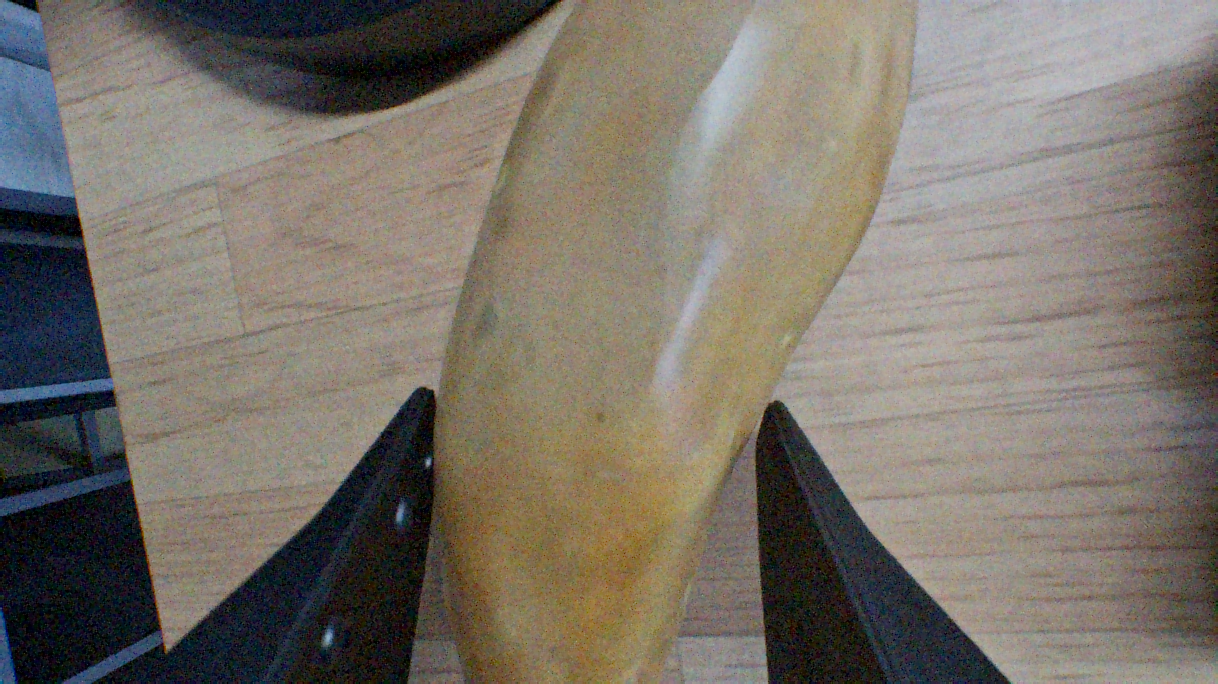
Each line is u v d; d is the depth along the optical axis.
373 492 0.076
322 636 0.063
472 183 0.130
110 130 0.160
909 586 0.067
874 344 0.108
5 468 1.254
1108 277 0.097
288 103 0.142
